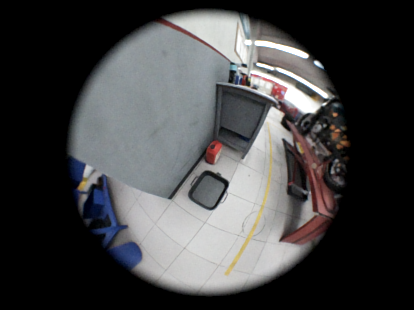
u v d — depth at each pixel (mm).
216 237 479
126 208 497
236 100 633
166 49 95
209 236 489
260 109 553
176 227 529
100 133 78
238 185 866
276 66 1682
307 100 1658
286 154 1118
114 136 129
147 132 273
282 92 2655
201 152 980
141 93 154
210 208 676
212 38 146
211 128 924
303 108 2205
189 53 167
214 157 905
